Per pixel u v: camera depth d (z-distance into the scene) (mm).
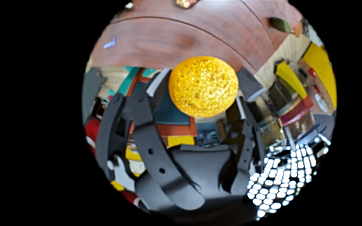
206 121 2852
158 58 136
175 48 133
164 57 141
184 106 63
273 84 1845
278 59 990
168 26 82
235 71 241
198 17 83
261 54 187
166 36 100
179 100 61
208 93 54
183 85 52
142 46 90
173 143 1576
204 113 70
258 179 1177
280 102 1568
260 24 91
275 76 1501
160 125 282
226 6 60
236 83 64
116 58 59
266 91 2115
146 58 120
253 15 71
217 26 108
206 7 62
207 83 50
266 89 1992
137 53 96
